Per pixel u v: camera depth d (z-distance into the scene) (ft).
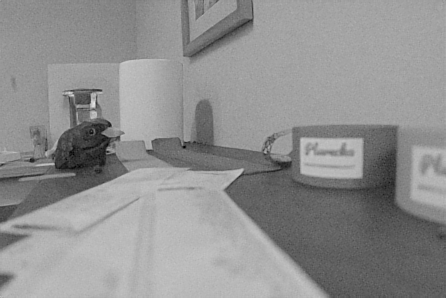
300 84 1.358
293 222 0.485
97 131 1.227
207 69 2.279
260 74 1.643
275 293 0.279
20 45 3.977
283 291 0.281
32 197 0.707
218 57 2.092
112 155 1.710
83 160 1.204
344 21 1.084
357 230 0.428
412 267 0.301
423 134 0.443
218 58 2.093
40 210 0.582
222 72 2.056
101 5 4.474
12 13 3.858
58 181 0.928
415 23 0.825
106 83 4.514
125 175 0.974
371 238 0.394
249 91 1.763
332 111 1.198
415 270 0.293
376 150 0.672
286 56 1.427
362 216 0.488
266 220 0.503
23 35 3.980
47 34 4.148
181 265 0.343
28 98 4.114
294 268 0.327
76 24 4.333
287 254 0.368
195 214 0.536
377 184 0.681
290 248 0.386
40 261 0.337
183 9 2.457
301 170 0.771
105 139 1.248
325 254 0.360
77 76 3.358
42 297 0.264
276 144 1.569
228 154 1.510
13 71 3.971
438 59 0.777
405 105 0.900
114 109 4.606
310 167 0.740
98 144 1.240
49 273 0.310
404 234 0.394
